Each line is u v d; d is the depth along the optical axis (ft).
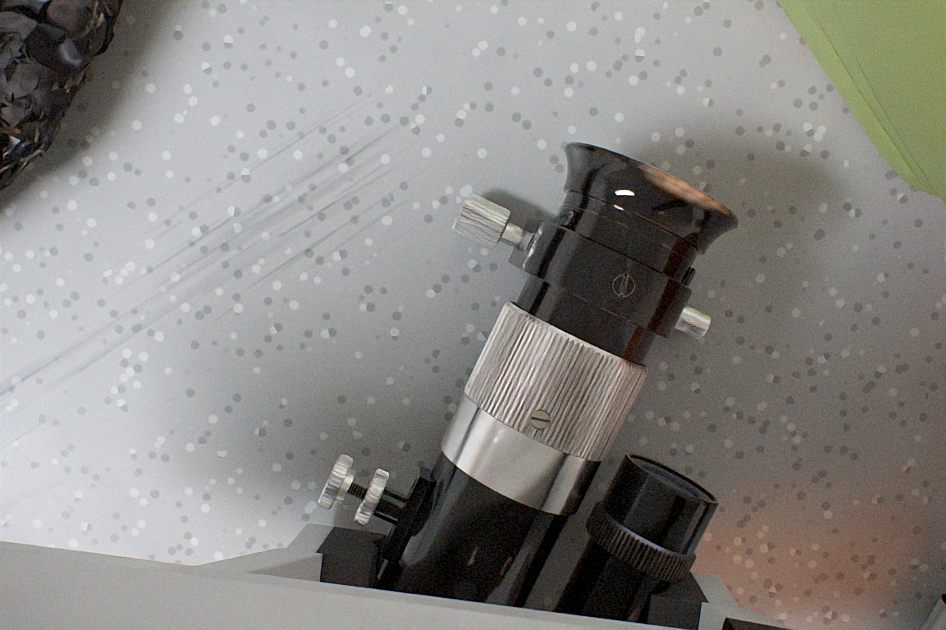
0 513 0.509
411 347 0.506
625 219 0.400
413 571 0.427
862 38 0.427
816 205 0.503
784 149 0.499
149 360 0.501
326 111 0.487
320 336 0.502
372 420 0.510
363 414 0.509
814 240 0.506
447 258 0.499
